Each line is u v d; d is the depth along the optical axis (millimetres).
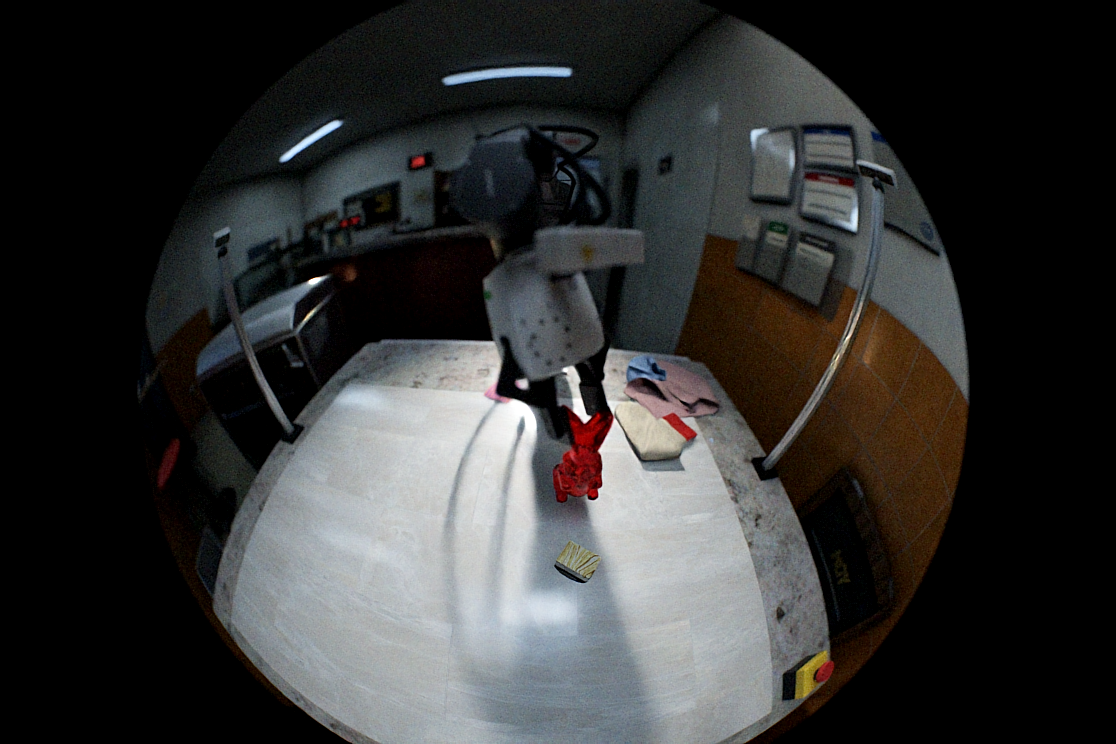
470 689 141
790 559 255
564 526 349
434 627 204
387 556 269
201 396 862
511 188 124
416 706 96
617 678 164
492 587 265
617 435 507
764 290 645
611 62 774
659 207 1427
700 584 262
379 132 1644
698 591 254
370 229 2582
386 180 2169
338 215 2321
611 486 410
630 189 1994
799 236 431
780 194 433
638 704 125
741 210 672
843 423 344
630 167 1903
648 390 636
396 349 734
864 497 227
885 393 210
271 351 538
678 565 292
